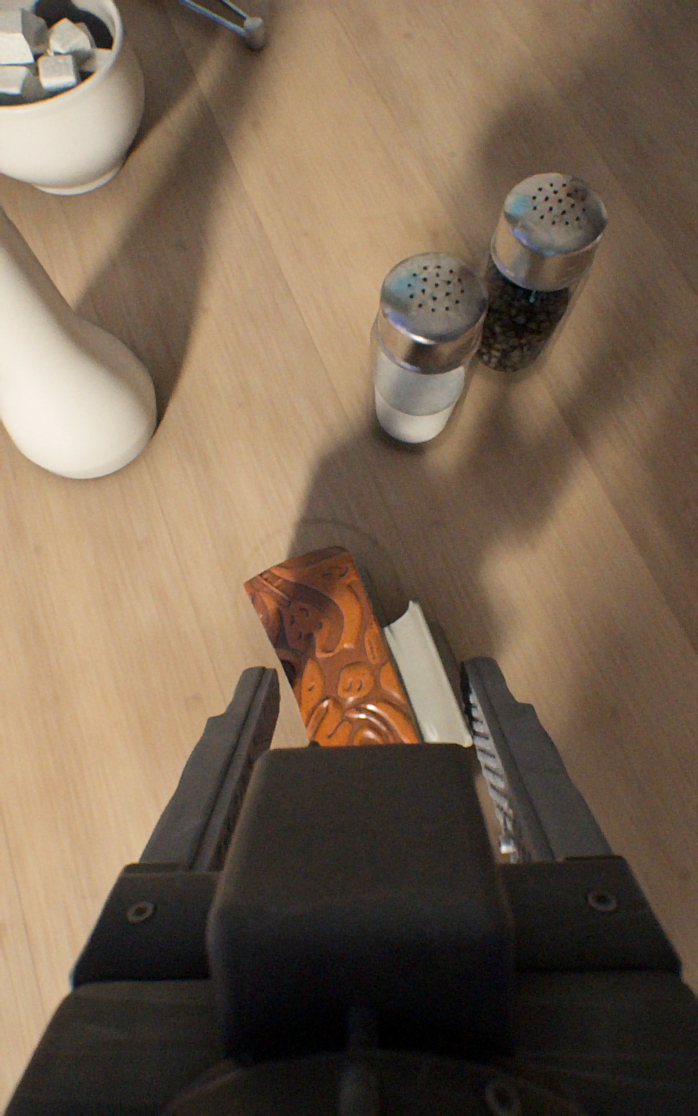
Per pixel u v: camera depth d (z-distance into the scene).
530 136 0.332
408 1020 0.066
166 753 0.238
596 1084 0.068
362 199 0.319
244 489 0.271
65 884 0.225
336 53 0.351
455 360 0.216
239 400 0.284
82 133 0.279
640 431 0.279
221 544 0.263
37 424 0.238
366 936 0.064
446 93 0.341
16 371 0.217
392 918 0.065
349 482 0.272
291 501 0.269
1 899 0.223
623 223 0.314
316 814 0.081
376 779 0.088
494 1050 0.067
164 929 0.093
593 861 0.101
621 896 0.093
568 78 0.344
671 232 0.312
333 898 0.067
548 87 0.342
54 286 0.211
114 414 0.248
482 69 0.347
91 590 0.258
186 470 0.274
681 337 0.293
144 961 0.087
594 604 0.255
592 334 0.294
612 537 0.264
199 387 0.286
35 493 0.271
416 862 0.072
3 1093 0.206
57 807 0.232
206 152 0.329
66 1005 0.081
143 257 0.309
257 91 0.342
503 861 0.226
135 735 0.240
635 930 0.088
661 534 0.264
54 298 0.209
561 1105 0.060
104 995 0.082
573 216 0.215
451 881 0.069
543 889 0.096
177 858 0.121
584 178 0.323
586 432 0.279
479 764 0.236
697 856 0.227
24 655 0.250
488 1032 0.066
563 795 0.133
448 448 0.277
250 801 0.085
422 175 0.324
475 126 0.334
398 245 0.310
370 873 0.071
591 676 0.246
